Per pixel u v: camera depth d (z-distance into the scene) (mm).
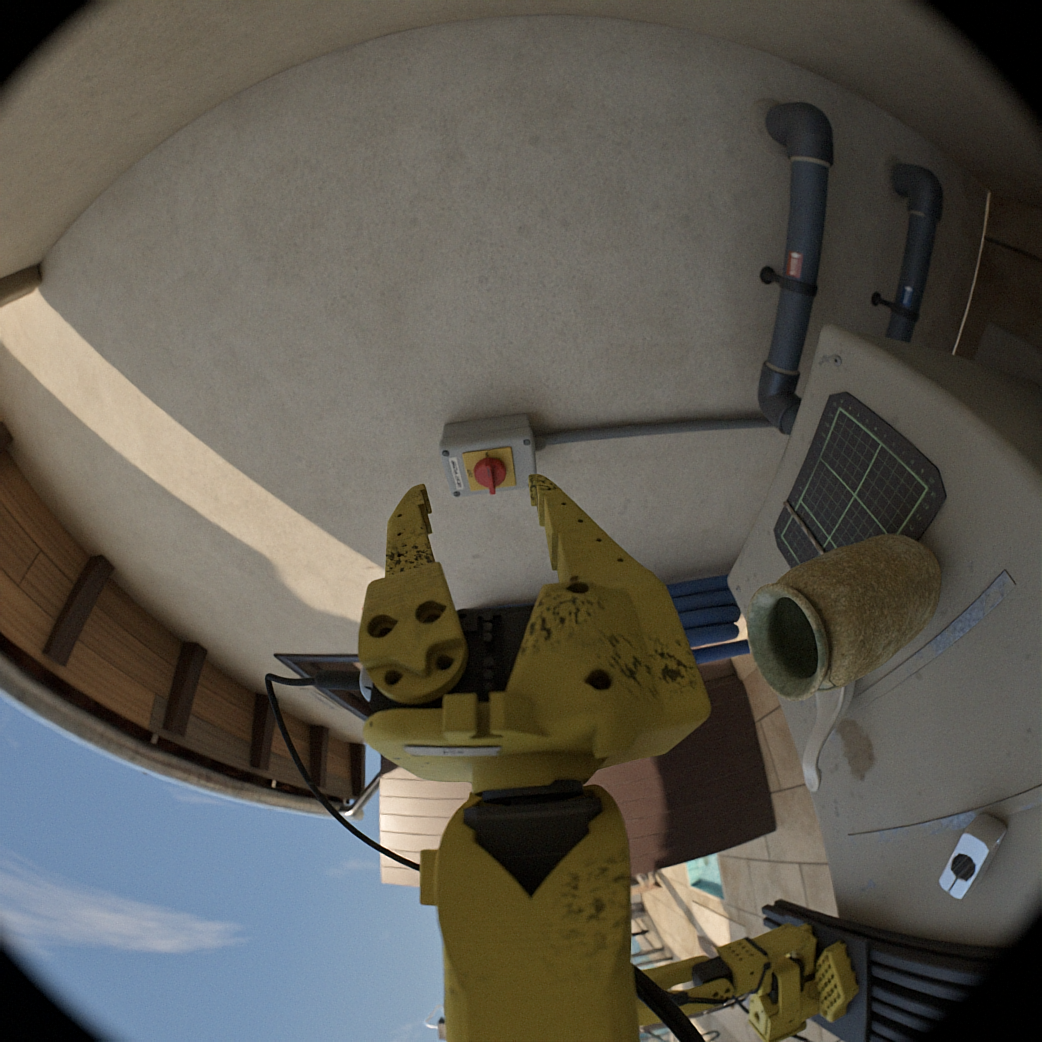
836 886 144
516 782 52
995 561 86
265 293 387
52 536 581
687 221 354
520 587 880
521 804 55
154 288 331
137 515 639
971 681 92
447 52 198
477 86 236
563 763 56
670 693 58
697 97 226
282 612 934
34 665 436
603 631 63
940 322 372
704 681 1734
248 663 1218
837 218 304
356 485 638
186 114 159
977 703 84
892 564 127
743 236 358
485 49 199
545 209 354
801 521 277
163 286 335
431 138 281
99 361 376
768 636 175
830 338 201
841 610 124
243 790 1088
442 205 344
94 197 183
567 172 319
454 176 319
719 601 808
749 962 107
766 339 467
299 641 1060
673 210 346
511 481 555
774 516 326
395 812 1445
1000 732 60
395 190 323
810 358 482
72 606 576
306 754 1696
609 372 516
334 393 511
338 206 326
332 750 1996
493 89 240
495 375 514
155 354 404
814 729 209
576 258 399
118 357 385
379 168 300
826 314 421
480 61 211
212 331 406
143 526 666
